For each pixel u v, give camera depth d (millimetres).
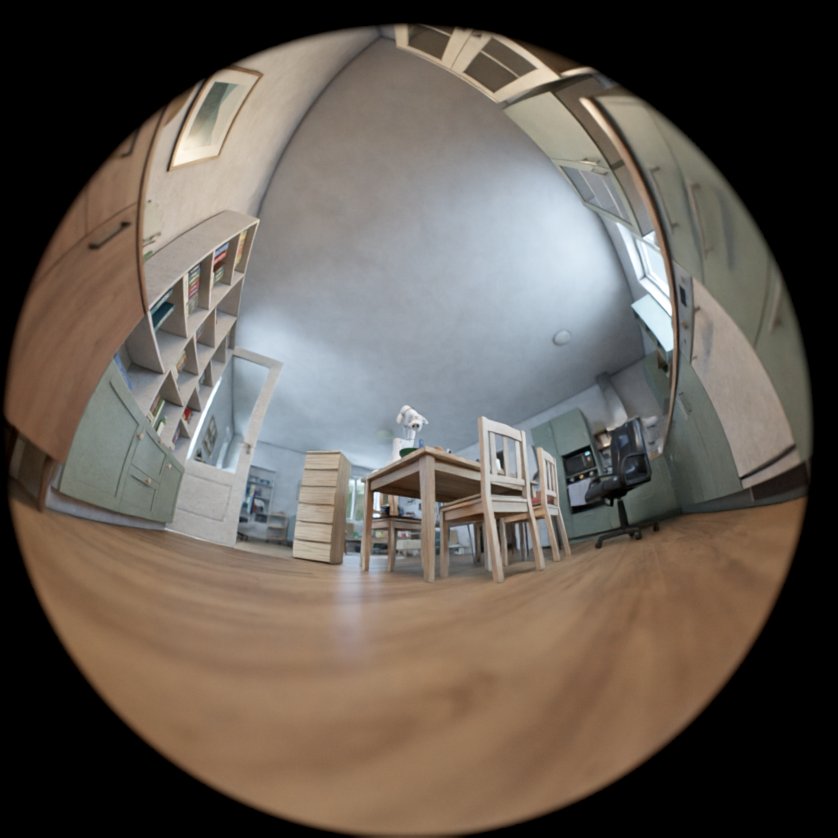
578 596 430
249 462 2078
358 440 5838
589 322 2495
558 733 53
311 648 256
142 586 205
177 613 196
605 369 3258
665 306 1223
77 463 247
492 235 1748
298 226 1619
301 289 2292
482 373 3633
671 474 1748
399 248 1944
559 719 70
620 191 440
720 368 319
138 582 208
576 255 1728
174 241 605
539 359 3259
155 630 116
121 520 580
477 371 3596
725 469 412
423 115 723
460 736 83
